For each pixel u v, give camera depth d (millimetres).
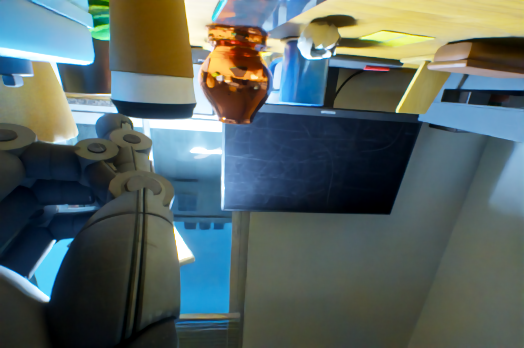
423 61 445
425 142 876
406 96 486
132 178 90
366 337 1205
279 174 691
